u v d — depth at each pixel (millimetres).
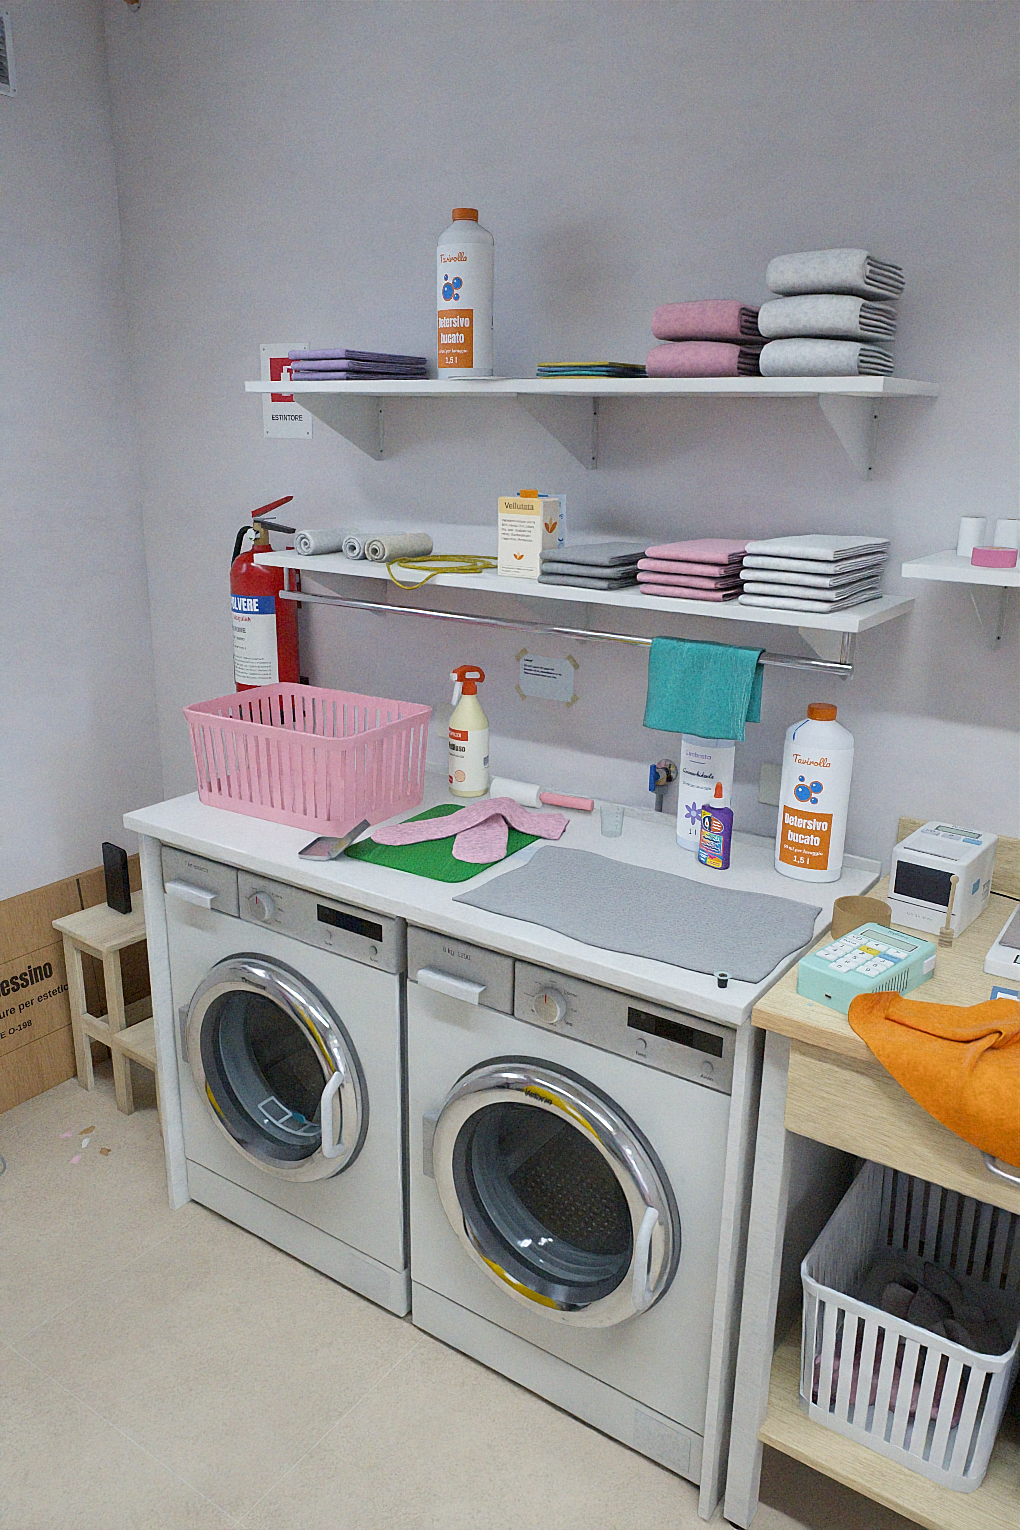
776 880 1893
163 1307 2166
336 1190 2149
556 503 1979
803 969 1499
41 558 2679
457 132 2131
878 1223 2002
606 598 1858
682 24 1853
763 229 1855
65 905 2867
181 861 2181
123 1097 2747
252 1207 2322
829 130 1764
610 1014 1677
